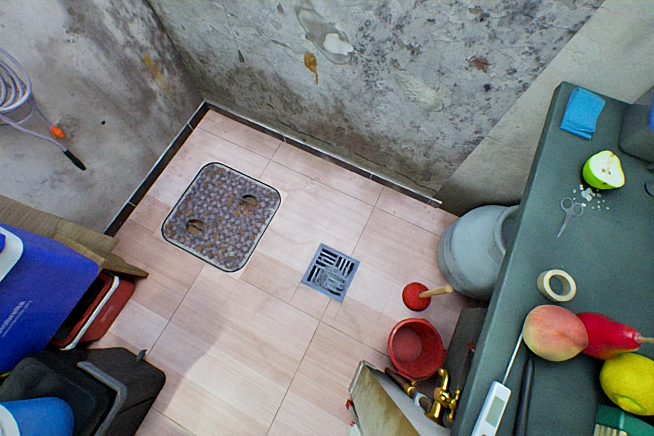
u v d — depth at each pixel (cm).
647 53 57.6
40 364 88.9
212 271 139.3
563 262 55.0
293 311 133.2
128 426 108.8
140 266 140.2
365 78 96.3
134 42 113.8
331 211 148.8
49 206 110.9
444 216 147.6
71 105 103.0
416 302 128.1
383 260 140.5
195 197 151.8
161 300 135.1
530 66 69.4
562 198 59.2
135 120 128.8
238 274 138.8
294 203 150.3
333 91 108.7
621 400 42.8
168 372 125.4
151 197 151.8
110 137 121.5
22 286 82.8
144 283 137.6
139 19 111.8
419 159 120.5
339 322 131.6
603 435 44.6
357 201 150.5
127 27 109.1
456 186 125.5
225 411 120.6
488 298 113.5
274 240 144.0
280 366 125.9
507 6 61.2
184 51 130.3
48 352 94.2
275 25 94.2
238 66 121.6
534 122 82.1
